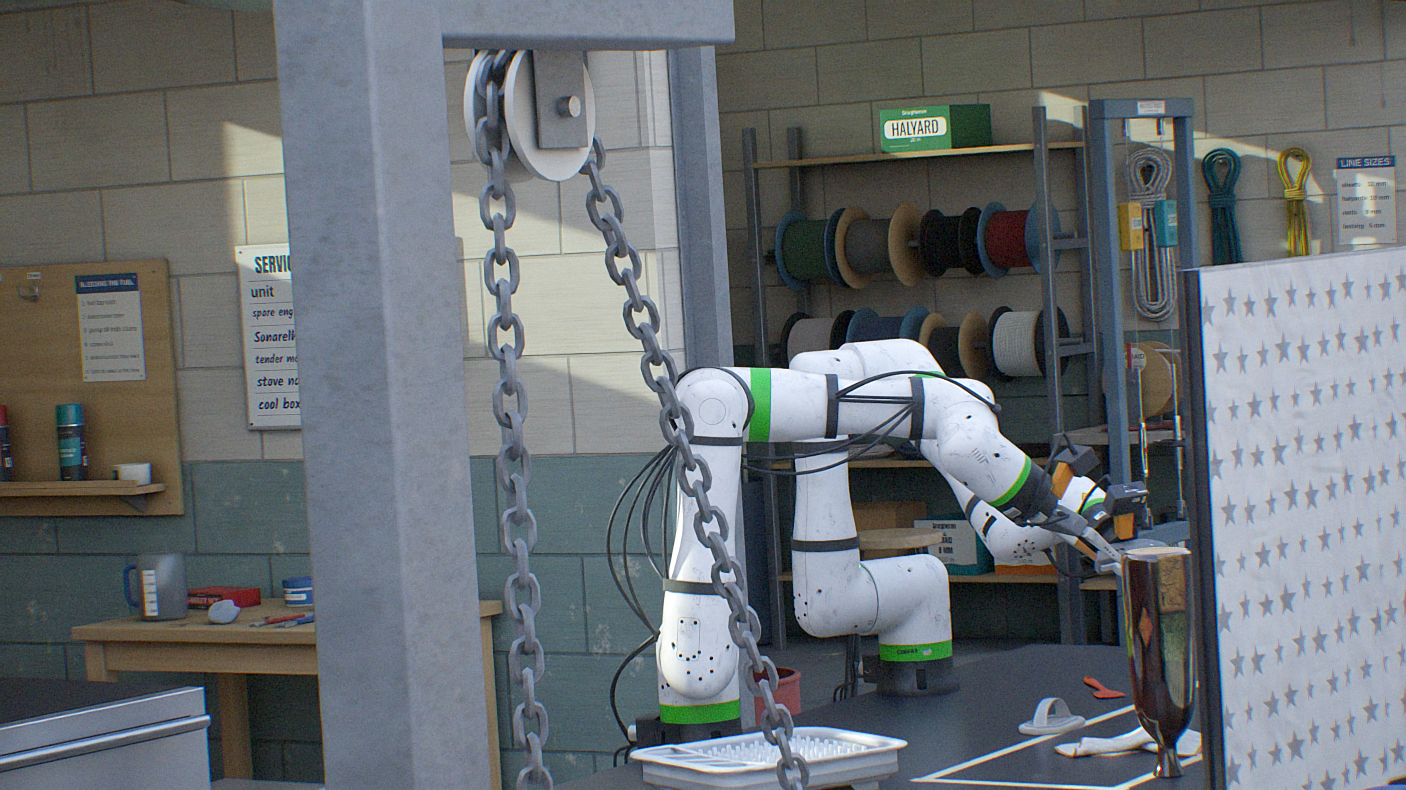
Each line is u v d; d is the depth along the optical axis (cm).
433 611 224.8
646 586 772.7
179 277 837.4
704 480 276.3
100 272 848.0
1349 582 509.1
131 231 844.3
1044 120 1225.3
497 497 792.4
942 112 1247.8
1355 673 510.4
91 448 854.0
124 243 845.8
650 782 541.0
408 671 223.0
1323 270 502.1
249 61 820.8
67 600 864.9
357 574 224.5
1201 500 470.7
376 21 221.1
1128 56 1245.4
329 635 226.1
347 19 221.4
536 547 787.7
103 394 850.6
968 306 1287.6
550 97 255.1
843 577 630.2
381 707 224.3
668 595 562.4
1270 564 484.4
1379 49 1195.4
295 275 225.3
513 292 254.6
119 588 855.4
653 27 248.8
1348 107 1203.0
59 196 855.8
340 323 223.6
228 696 827.8
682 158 773.0
